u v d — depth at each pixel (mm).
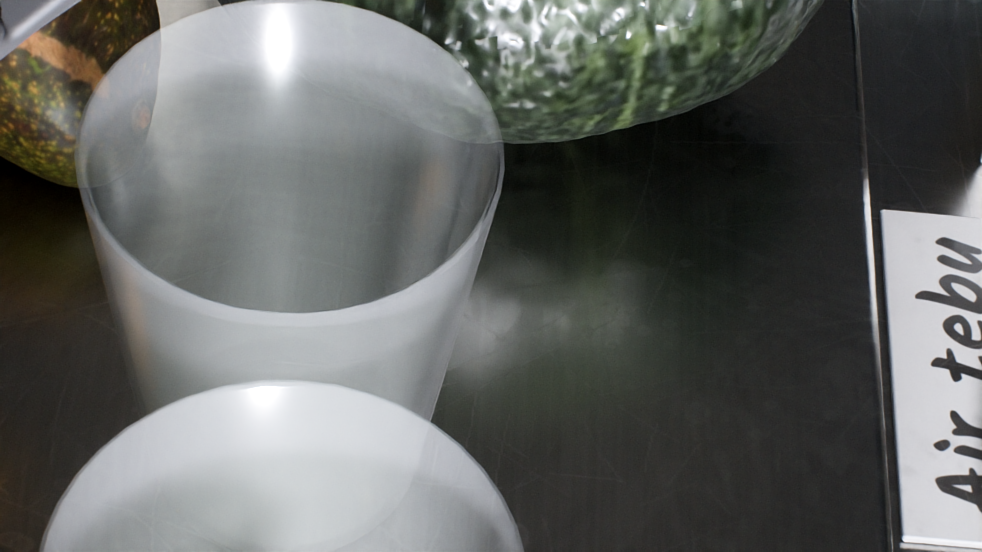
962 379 693
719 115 707
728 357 650
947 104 766
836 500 623
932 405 686
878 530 619
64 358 631
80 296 644
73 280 648
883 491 627
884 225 727
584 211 679
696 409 638
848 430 638
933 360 696
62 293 645
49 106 634
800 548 613
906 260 719
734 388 644
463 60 610
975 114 764
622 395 639
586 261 667
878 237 728
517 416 632
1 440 613
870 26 786
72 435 616
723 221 681
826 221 684
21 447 612
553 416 633
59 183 655
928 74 774
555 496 617
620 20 607
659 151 696
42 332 636
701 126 703
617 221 677
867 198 692
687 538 612
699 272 668
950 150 754
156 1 717
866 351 655
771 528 616
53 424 618
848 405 643
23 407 620
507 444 626
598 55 612
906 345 699
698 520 616
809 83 718
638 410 636
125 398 625
